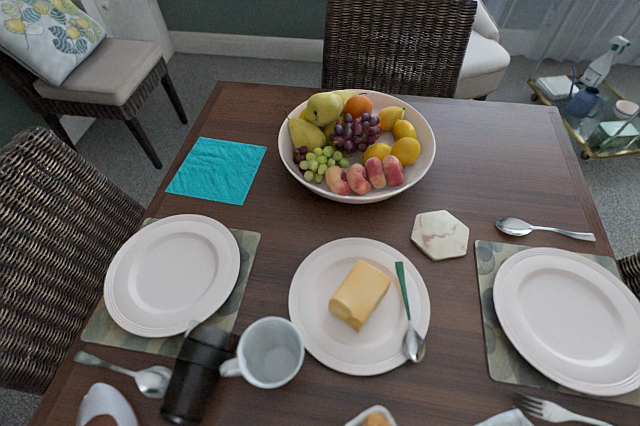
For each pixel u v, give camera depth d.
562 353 0.498
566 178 0.704
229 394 0.486
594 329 0.517
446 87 0.989
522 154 0.747
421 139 0.724
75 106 1.450
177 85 2.202
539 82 1.930
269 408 0.475
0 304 0.586
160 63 1.631
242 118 0.838
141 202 1.650
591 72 1.891
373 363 0.490
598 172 1.696
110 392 0.464
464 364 0.503
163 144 1.883
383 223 0.650
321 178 0.670
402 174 0.659
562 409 0.461
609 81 2.125
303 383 0.493
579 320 0.525
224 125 0.825
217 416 0.471
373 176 0.641
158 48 1.593
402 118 0.743
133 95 1.474
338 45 0.977
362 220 0.655
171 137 1.915
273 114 0.845
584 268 0.564
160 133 1.936
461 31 0.896
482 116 0.823
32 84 1.440
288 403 0.478
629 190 1.626
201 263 0.596
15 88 1.417
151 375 0.498
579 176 0.707
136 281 0.579
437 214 0.647
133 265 0.589
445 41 0.917
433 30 0.911
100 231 0.712
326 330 0.525
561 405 0.470
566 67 2.222
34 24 1.283
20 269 0.573
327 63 1.014
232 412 0.473
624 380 0.466
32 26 1.277
